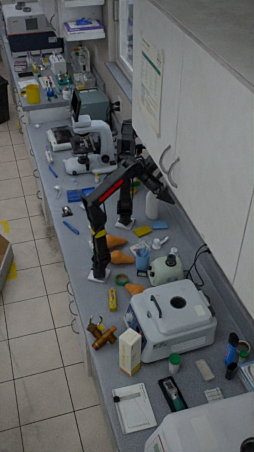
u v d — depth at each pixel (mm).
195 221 1436
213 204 1283
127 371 1837
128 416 1716
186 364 1889
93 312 2083
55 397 2754
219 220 1265
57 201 2875
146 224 2534
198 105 1256
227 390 1805
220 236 1279
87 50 3756
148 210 2541
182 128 1395
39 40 4185
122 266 2297
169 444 1388
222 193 1216
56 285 3408
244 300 1210
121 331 2008
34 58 4221
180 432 1402
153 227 2495
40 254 3648
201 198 1356
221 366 1883
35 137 3443
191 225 2376
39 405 2716
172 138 1491
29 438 2572
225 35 1242
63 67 3930
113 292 2140
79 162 3083
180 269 2156
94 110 3435
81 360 2941
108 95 3581
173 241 2434
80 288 2188
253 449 1475
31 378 2845
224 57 1129
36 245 3723
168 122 1499
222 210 1235
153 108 1610
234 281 1247
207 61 1157
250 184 1067
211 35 1241
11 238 3783
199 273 2265
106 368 1873
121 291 2176
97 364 1886
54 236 3807
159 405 1757
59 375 2862
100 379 1837
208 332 1866
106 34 3302
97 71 3783
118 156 2293
